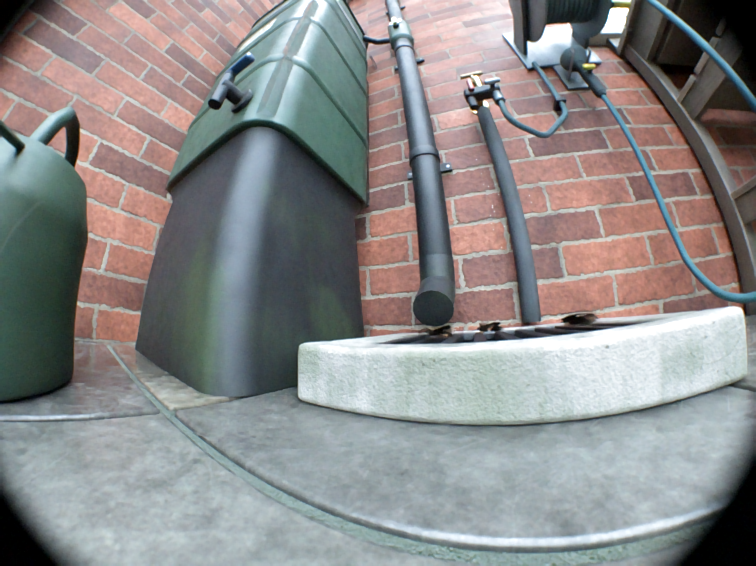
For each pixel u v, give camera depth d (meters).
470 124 0.561
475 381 0.149
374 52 0.843
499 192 0.491
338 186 0.464
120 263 0.375
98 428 0.074
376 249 0.599
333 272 0.413
